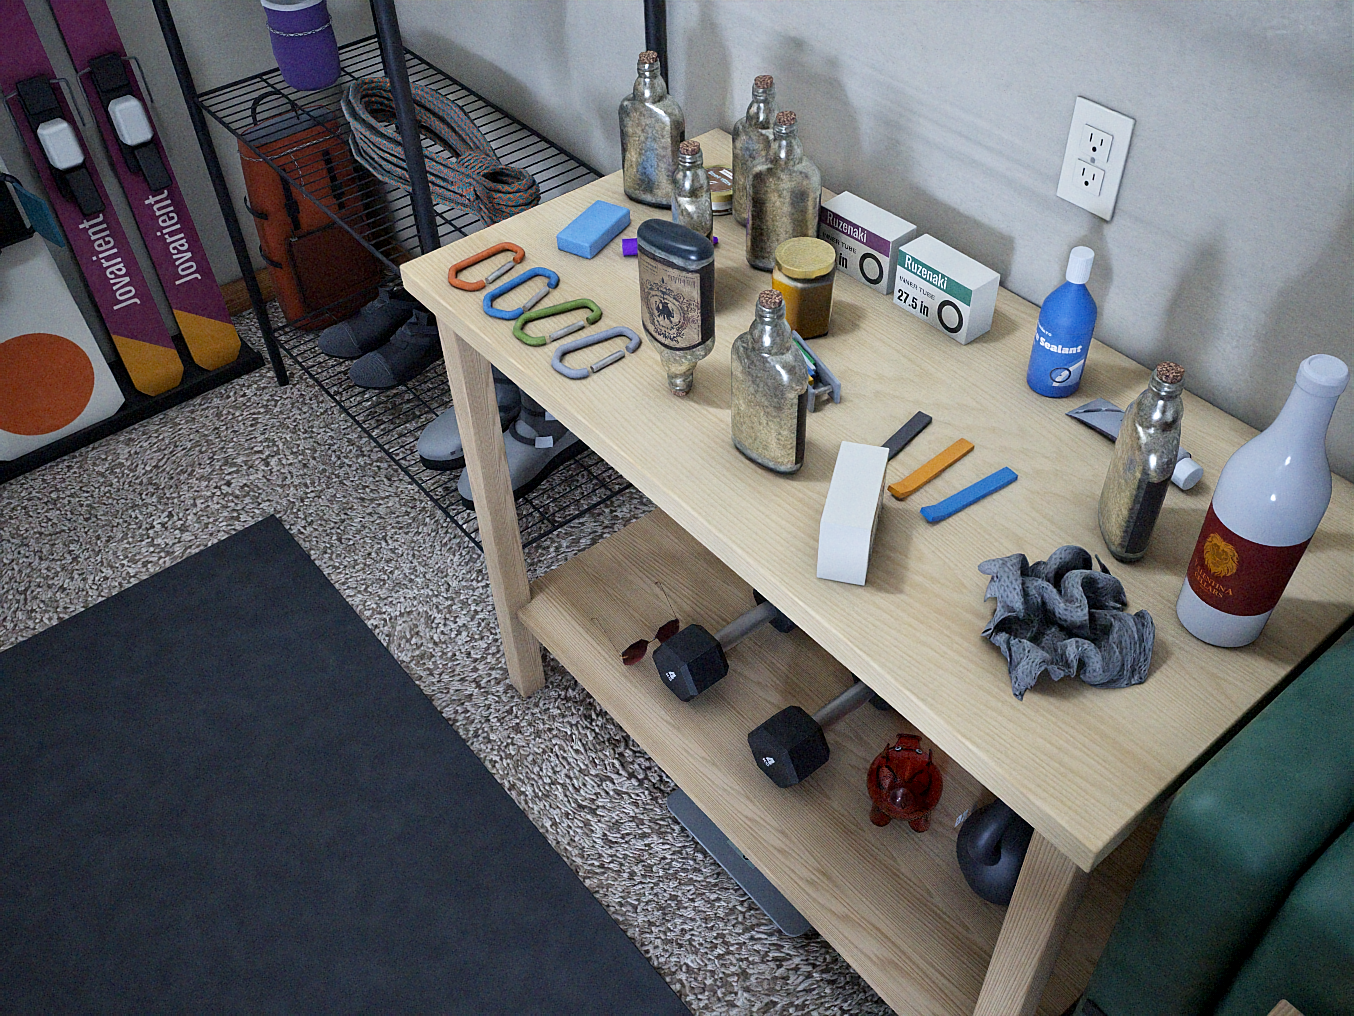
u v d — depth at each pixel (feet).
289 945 5.906
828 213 4.797
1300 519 3.150
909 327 4.644
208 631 7.294
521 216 5.258
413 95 6.842
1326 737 3.131
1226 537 3.288
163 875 6.183
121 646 7.231
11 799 6.517
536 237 5.141
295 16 7.049
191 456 8.411
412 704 6.884
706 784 5.659
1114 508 3.707
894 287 4.799
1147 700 3.423
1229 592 3.383
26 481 8.277
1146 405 3.472
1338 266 3.705
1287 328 3.937
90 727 6.830
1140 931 3.408
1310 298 3.826
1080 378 4.315
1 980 5.820
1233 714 3.383
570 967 5.795
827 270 4.415
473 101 7.254
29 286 7.954
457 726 6.792
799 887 5.288
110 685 7.031
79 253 8.065
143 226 8.245
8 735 6.806
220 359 9.012
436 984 5.753
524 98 7.070
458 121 6.567
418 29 7.704
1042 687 3.463
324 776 6.568
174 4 8.045
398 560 7.681
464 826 6.335
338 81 9.071
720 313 4.736
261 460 8.365
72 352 8.319
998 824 4.769
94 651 7.209
